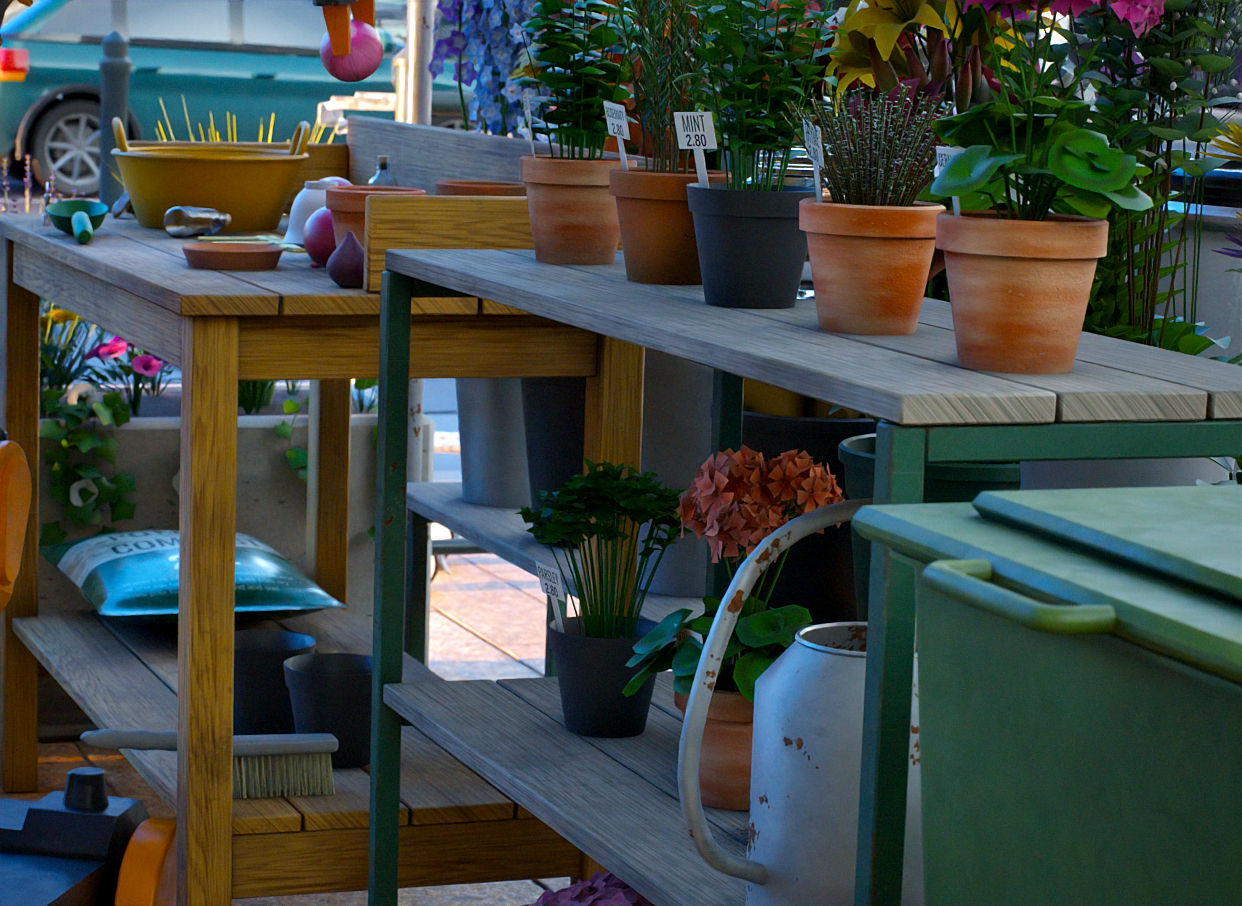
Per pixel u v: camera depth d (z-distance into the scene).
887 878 2.027
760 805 2.232
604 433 3.358
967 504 1.799
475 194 3.532
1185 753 1.488
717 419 3.166
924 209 2.333
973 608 1.690
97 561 4.253
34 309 4.248
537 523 2.878
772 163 2.538
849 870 2.184
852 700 2.175
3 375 4.253
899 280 2.343
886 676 2.005
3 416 4.258
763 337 2.304
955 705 1.720
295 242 3.591
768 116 2.517
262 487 4.698
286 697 3.620
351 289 3.269
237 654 3.594
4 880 3.291
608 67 2.902
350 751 3.507
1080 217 2.178
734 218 2.512
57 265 3.921
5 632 4.296
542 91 4.254
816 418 3.303
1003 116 2.178
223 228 4.040
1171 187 3.107
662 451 3.666
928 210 2.336
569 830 2.570
